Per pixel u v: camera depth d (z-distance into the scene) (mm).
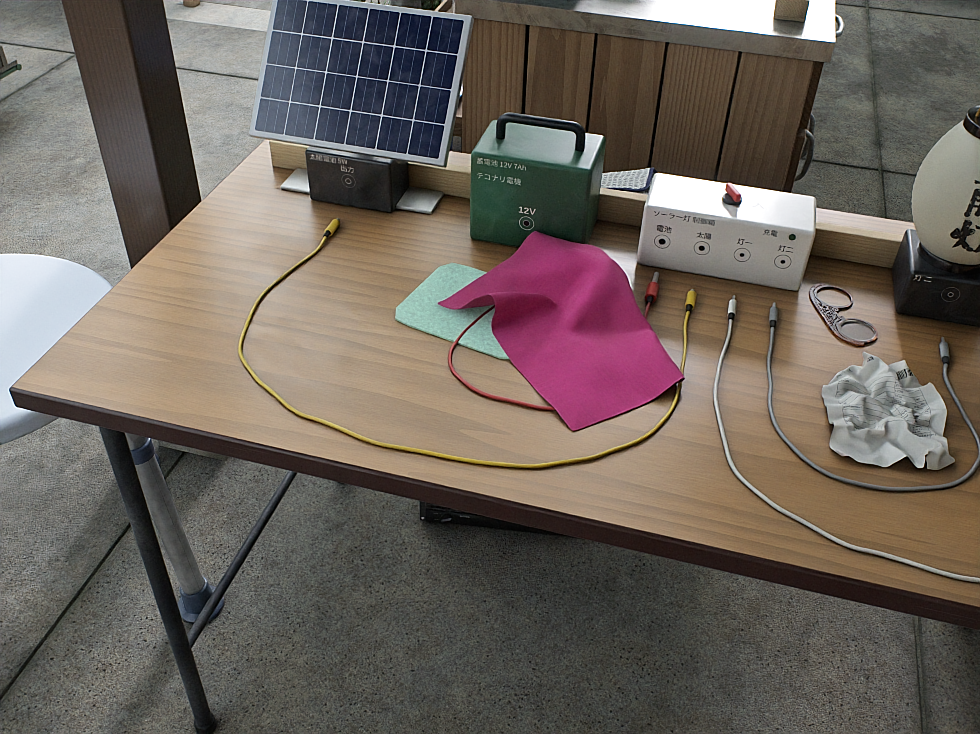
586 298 1077
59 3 3856
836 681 1550
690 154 1608
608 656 1576
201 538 1747
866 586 815
